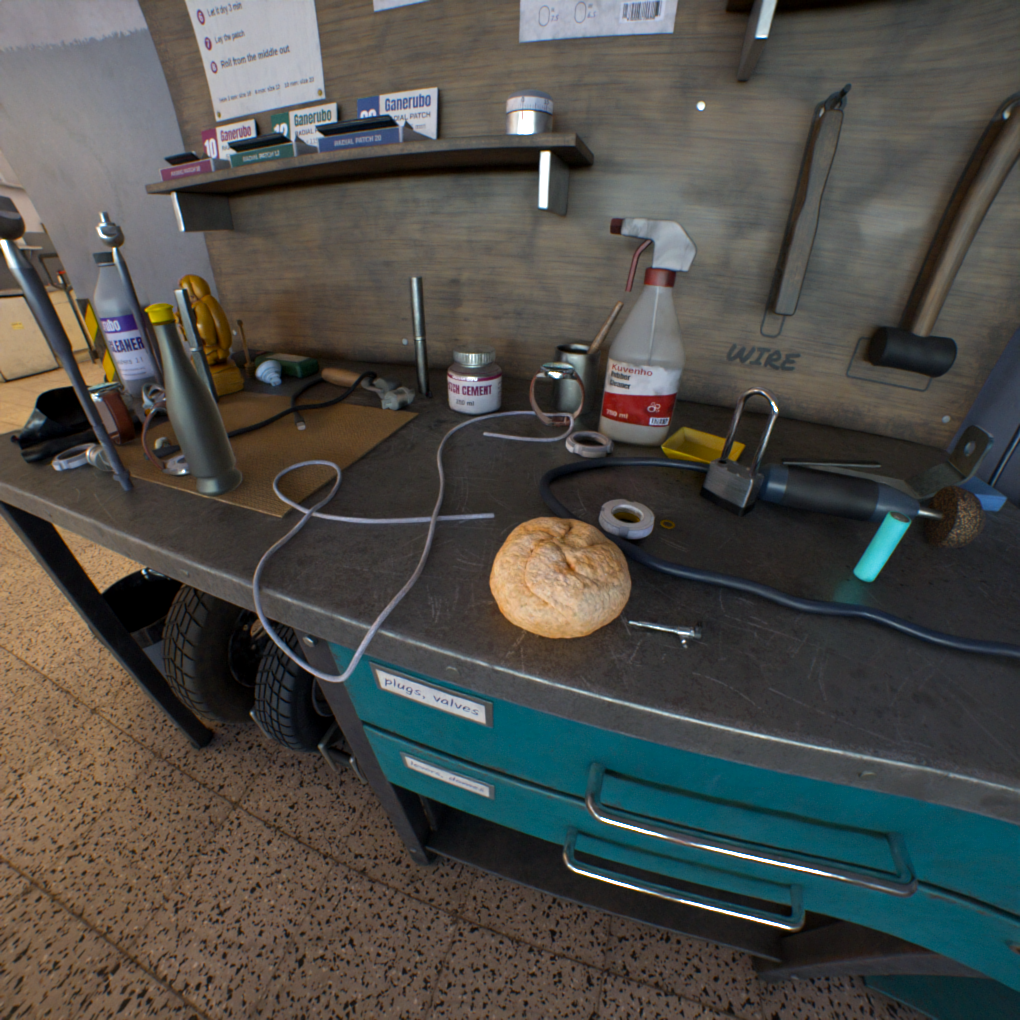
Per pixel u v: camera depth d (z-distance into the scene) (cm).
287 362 74.5
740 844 26.2
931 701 23.3
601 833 39.8
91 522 36.9
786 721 22.8
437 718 35.4
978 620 29.0
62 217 91.3
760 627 29.0
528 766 35.4
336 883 76.5
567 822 40.6
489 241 65.2
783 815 28.5
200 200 68.0
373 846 83.5
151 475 43.9
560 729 30.2
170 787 88.2
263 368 70.0
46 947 64.1
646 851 39.5
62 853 74.3
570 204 58.9
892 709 23.0
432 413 61.2
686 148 50.6
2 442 51.8
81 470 45.1
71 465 44.9
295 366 73.6
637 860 41.8
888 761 20.5
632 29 44.8
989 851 24.0
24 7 67.4
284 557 33.8
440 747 38.9
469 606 30.2
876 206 47.0
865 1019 60.4
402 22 50.7
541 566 27.3
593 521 39.6
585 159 51.2
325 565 33.2
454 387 58.8
